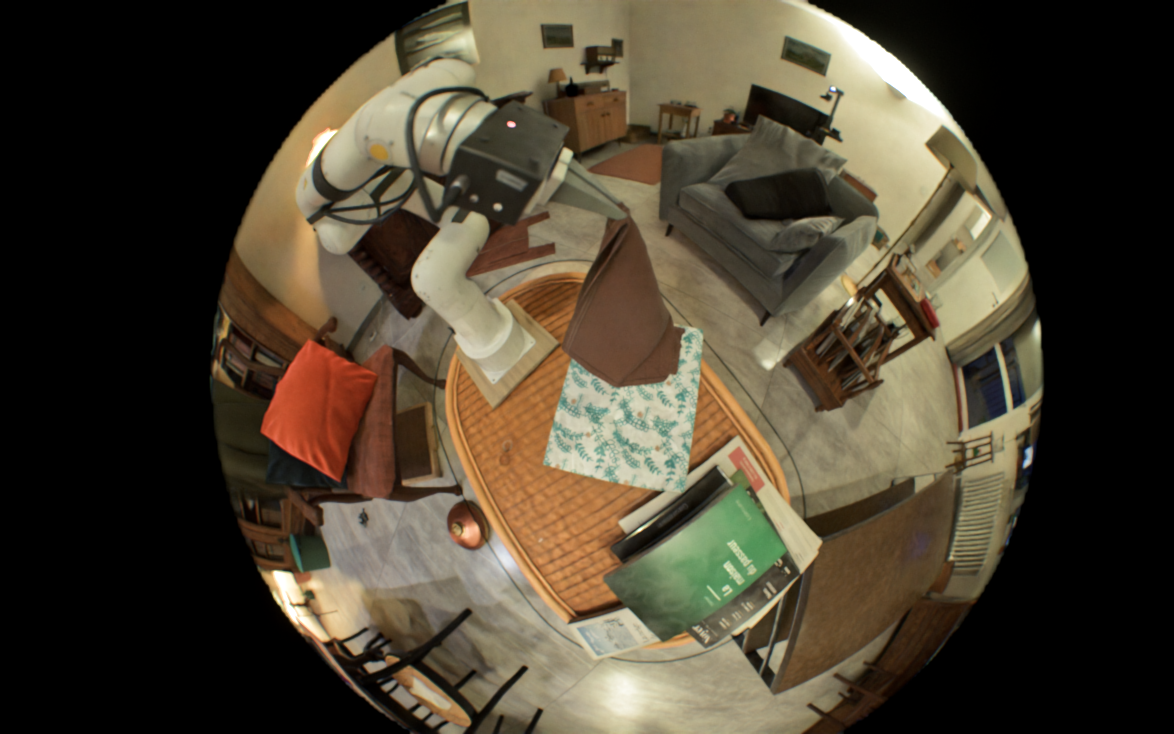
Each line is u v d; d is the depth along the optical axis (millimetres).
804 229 591
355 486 399
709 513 292
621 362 444
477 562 711
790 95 966
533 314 552
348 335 1013
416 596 575
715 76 1178
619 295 330
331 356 394
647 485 399
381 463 452
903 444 846
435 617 544
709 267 1255
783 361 1047
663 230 1376
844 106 664
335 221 107
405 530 718
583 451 424
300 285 467
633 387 467
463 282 284
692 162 861
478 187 114
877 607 240
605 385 469
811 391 990
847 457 859
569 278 589
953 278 937
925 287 1529
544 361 505
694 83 1375
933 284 1371
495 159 97
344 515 662
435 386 1000
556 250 1308
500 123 98
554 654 551
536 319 545
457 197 102
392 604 505
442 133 75
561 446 426
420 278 223
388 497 437
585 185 173
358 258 610
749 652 433
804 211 719
